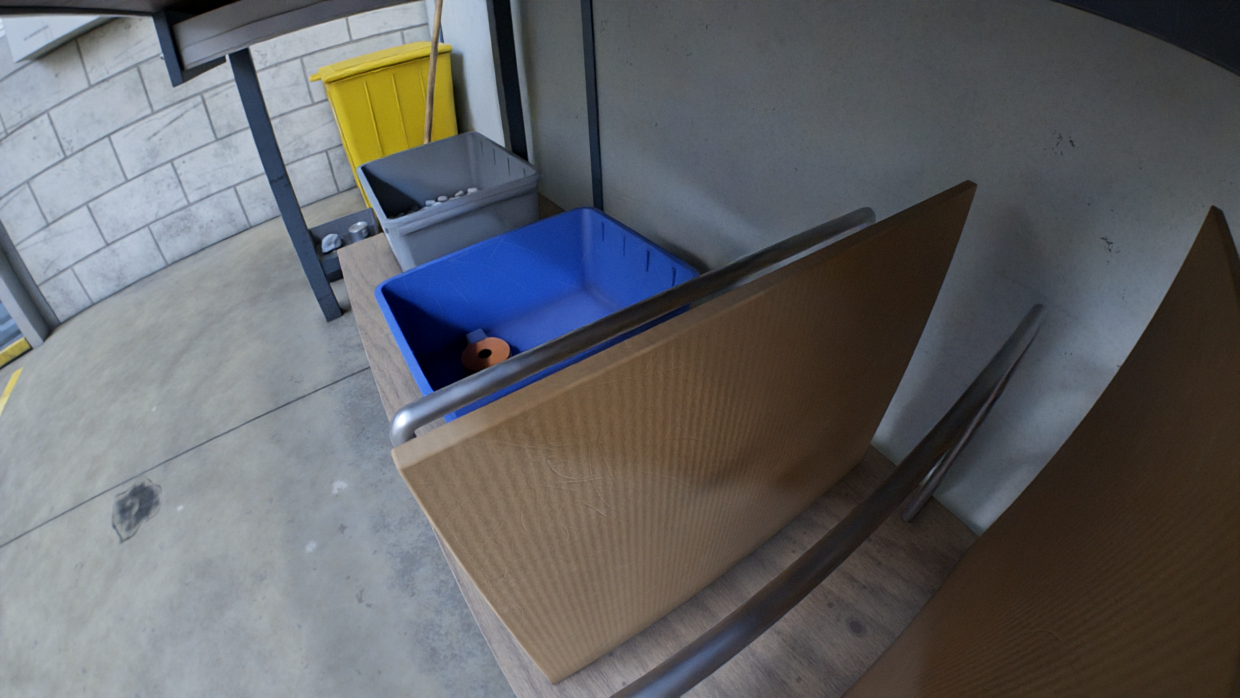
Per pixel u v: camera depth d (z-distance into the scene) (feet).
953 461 1.550
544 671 1.311
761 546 1.841
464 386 0.952
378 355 2.806
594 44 3.056
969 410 0.838
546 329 2.909
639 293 2.773
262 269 5.075
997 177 1.362
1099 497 0.555
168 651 1.847
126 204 4.673
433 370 2.676
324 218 5.997
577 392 0.671
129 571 2.179
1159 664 0.168
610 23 2.812
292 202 3.433
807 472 1.606
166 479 2.788
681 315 0.762
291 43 5.063
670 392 0.804
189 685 1.729
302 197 6.330
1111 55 0.845
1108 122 0.945
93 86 3.633
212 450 3.025
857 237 0.941
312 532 2.575
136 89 4.054
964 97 1.341
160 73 4.167
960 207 1.197
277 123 5.546
